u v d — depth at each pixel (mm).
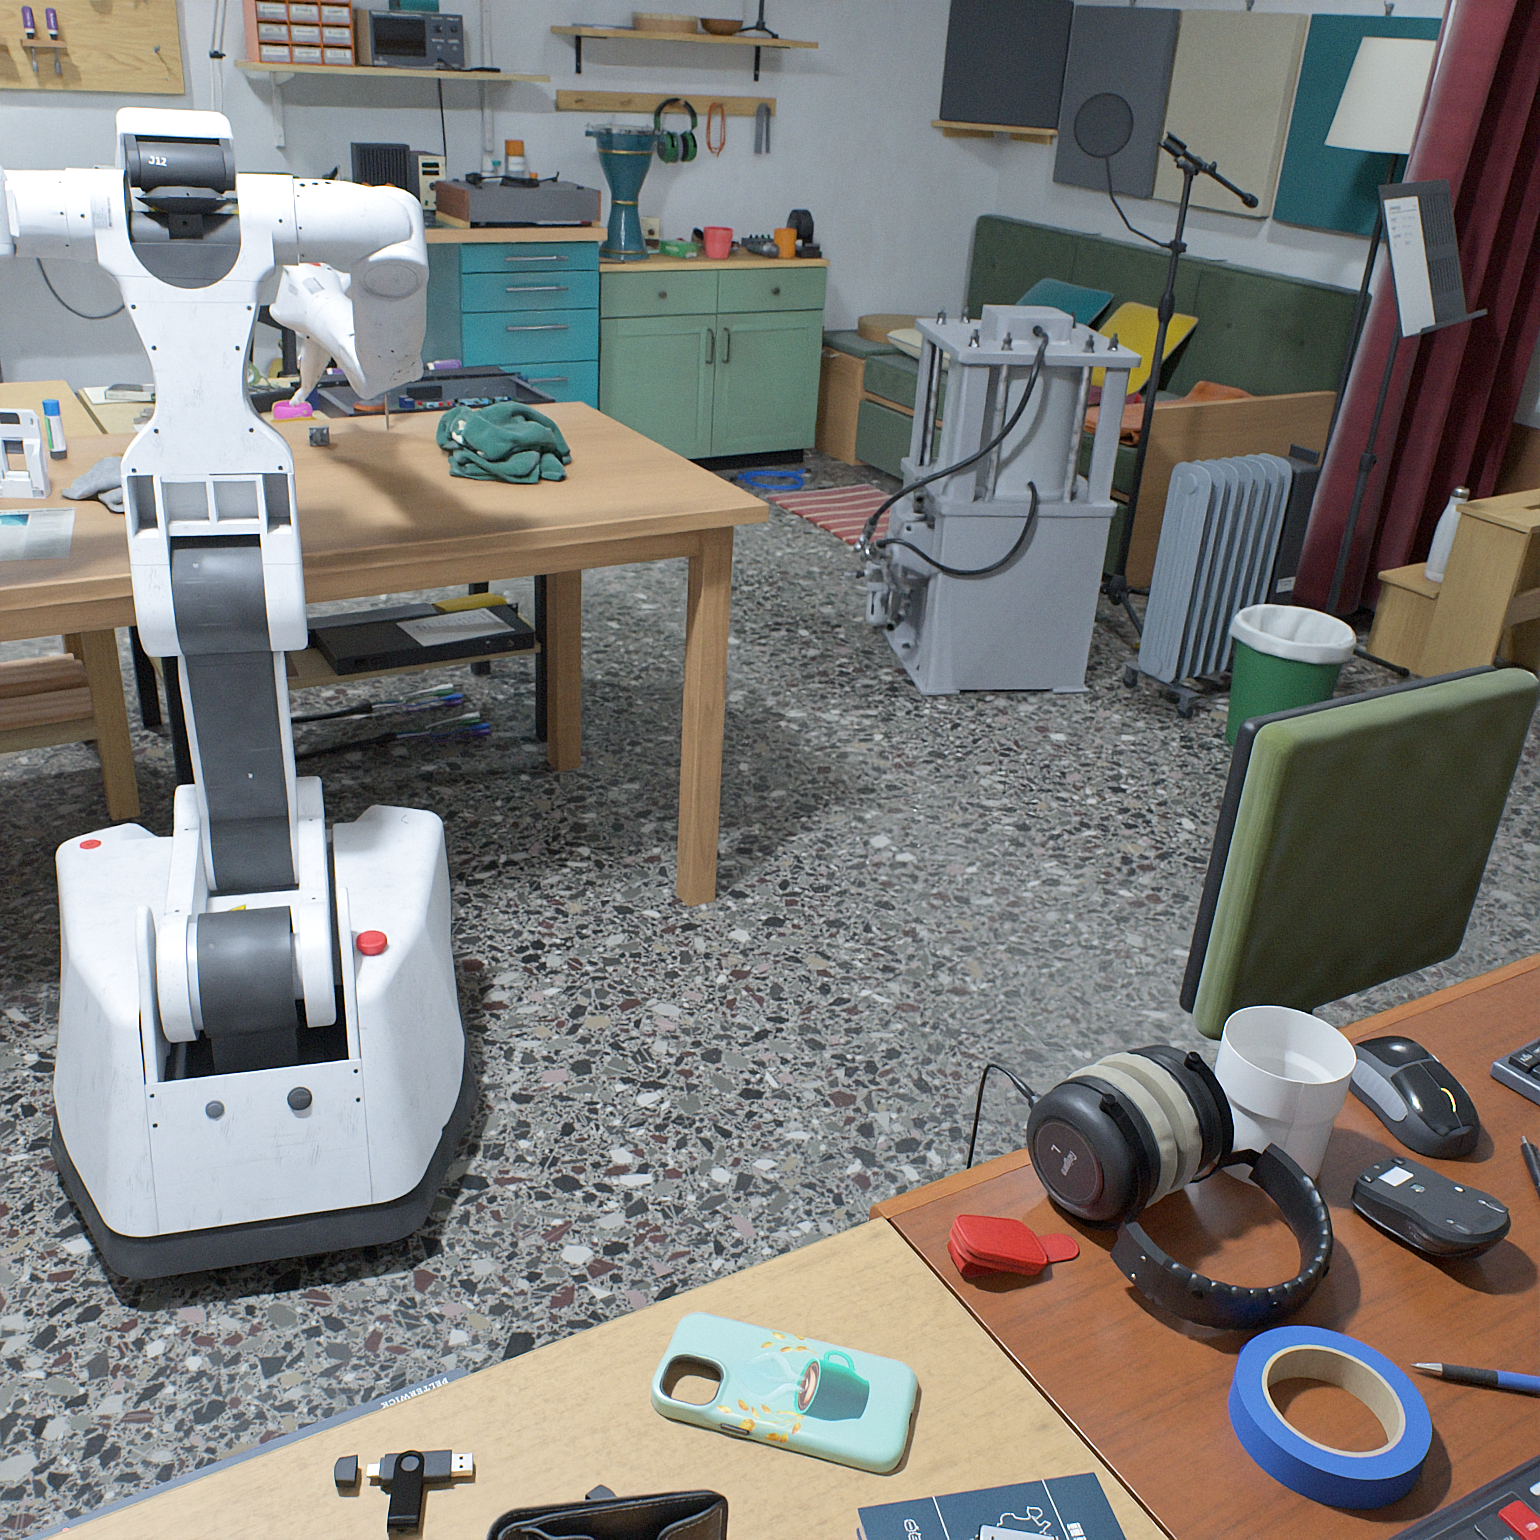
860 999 2594
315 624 3329
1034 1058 2472
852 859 3028
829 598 4402
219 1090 1849
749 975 2639
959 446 3538
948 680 3795
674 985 2599
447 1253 2012
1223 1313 959
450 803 3142
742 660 3936
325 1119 1890
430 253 4675
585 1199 2119
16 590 1960
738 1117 2296
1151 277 5273
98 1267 1955
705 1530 677
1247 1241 1054
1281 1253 1046
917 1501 832
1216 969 1528
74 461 2483
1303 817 1463
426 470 2556
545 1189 2132
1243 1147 1100
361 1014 1886
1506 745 1593
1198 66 5041
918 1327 967
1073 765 3482
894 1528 816
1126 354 3513
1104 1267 1024
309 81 4666
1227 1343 970
